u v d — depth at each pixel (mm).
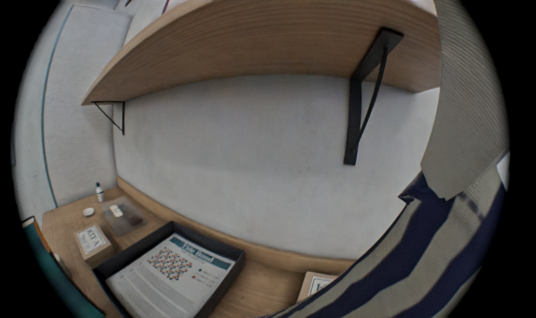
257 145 305
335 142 255
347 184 256
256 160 310
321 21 91
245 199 333
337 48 133
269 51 168
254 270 311
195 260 307
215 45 150
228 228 366
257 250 329
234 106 309
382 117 217
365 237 253
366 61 136
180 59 181
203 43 142
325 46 135
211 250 361
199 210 392
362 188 247
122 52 124
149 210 485
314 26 101
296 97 266
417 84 142
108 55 425
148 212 473
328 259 278
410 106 190
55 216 170
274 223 319
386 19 59
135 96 419
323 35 113
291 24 104
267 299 227
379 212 238
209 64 216
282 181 299
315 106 257
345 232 268
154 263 257
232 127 317
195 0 77
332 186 267
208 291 224
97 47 340
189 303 182
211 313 177
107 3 487
